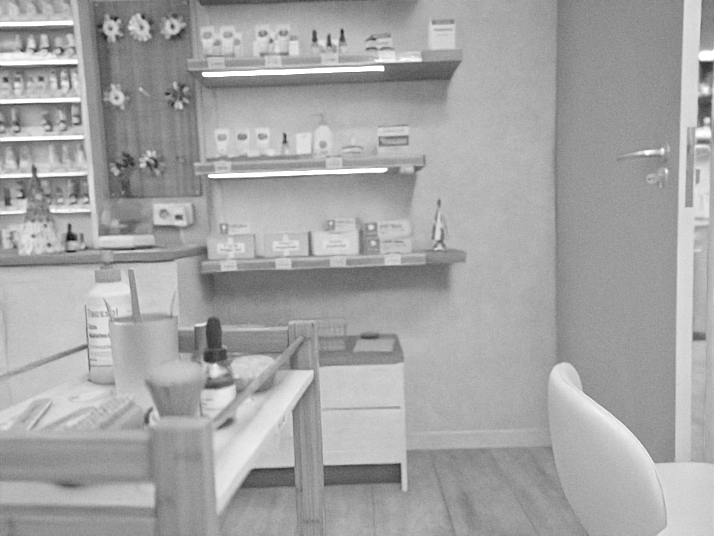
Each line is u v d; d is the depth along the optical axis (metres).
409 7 2.152
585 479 0.912
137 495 0.387
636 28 1.467
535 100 2.181
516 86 2.176
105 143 2.176
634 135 1.490
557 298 2.218
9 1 2.109
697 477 1.112
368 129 2.195
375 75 2.070
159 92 2.157
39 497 0.391
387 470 2.011
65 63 2.128
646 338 1.454
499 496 1.900
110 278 0.669
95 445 0.355
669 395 1.346
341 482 2.017
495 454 2.233
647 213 1.427
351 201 2.221
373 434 1.939
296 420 0.707
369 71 2.013
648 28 1.401
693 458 2.151
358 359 1.913
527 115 2.186
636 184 1.485
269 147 2.203
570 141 2.007
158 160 2.173
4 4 2.141
